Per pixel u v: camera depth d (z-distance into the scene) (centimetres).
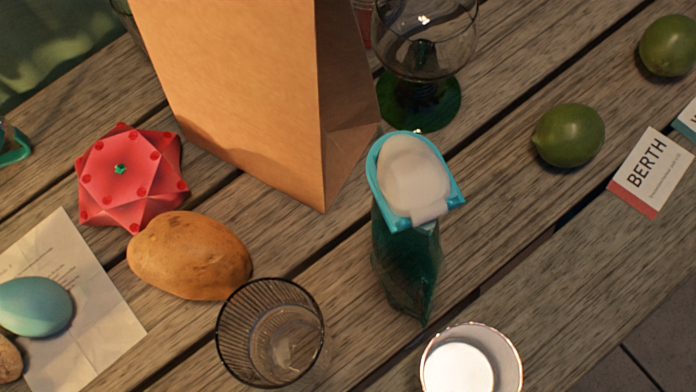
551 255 55.0
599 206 56.3
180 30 44.0
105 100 66.0
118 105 65.6
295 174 54.3
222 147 59.2
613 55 62.3
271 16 36.5
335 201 59.0
